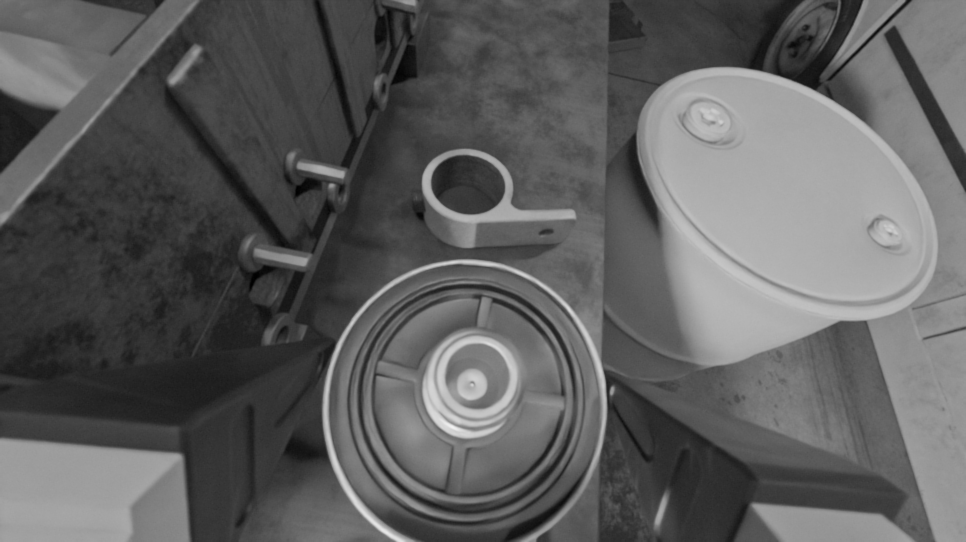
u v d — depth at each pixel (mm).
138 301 98
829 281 478
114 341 94
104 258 87
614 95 1701
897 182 579
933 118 1009
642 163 532
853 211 539
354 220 256
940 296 930
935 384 917
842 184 560
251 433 67
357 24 198
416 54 304
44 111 108
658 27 1982
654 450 83
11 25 86
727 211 506
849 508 57
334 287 234
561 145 312
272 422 74
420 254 252
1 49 90
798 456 65
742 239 489
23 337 74
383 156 283
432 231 256
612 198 632
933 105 1015
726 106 606
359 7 196
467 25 364
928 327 952
